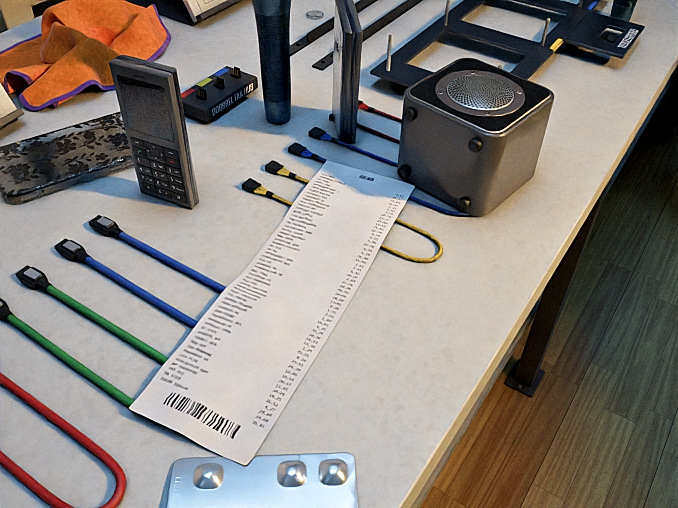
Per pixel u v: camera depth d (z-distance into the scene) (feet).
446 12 2.288
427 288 1.487
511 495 4.054
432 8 2.568
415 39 2.243
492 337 1.388
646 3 2.649
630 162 6.598
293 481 1.138
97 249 1.564
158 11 2.504
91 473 1.154
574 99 2.089
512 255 1.568
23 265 1.522
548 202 1.713
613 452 4.271
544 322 4.165
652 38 2.418
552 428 4.398
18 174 1.714
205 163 1.815
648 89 2.145
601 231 5.836
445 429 1.228
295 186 1.747
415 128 1.634
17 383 1.287
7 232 1.603
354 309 1.439
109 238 1.592
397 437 1.215
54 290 1.442
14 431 1.210
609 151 1.885
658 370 4.749
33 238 1.589
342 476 1.146
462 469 4.177
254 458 1.178
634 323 5.069
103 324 1.381
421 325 1.409
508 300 1.464
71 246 1.531
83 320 1.406
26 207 1.672
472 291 1.482
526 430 4.385
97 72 2.071
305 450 1.193
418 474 1.163
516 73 2.084
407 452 1.193
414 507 3.317
